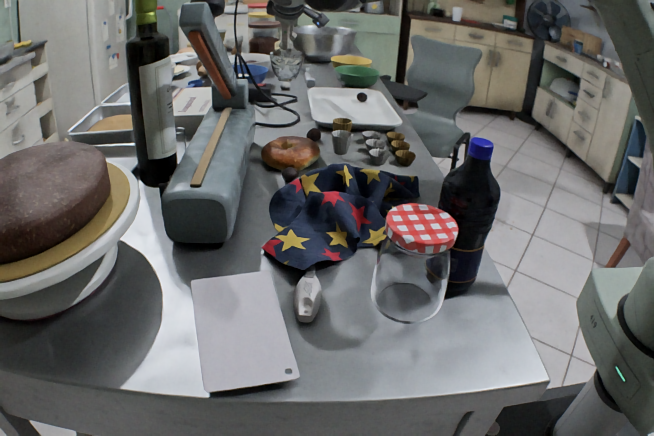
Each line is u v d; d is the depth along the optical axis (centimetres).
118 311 40.7
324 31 143.7
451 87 214.9
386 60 343.3
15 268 32.2
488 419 41.8
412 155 72.6
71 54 235.6
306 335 40.2
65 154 42.8
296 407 34.0
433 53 214.1
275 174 66.9
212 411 34.2
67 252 34.8
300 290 42.2
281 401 33.8
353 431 42.3
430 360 37.9
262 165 69.3
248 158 65.2
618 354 61.6
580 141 285.0
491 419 41.9
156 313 41.1
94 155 43.5
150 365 35.6
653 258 63.8
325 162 71.2
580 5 287.2
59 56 234.9
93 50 236.5
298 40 129.7
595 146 265.8
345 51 132.7
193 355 37.1
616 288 73.1
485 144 38.4
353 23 321.5
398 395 34.6
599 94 253.9
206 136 59.9
